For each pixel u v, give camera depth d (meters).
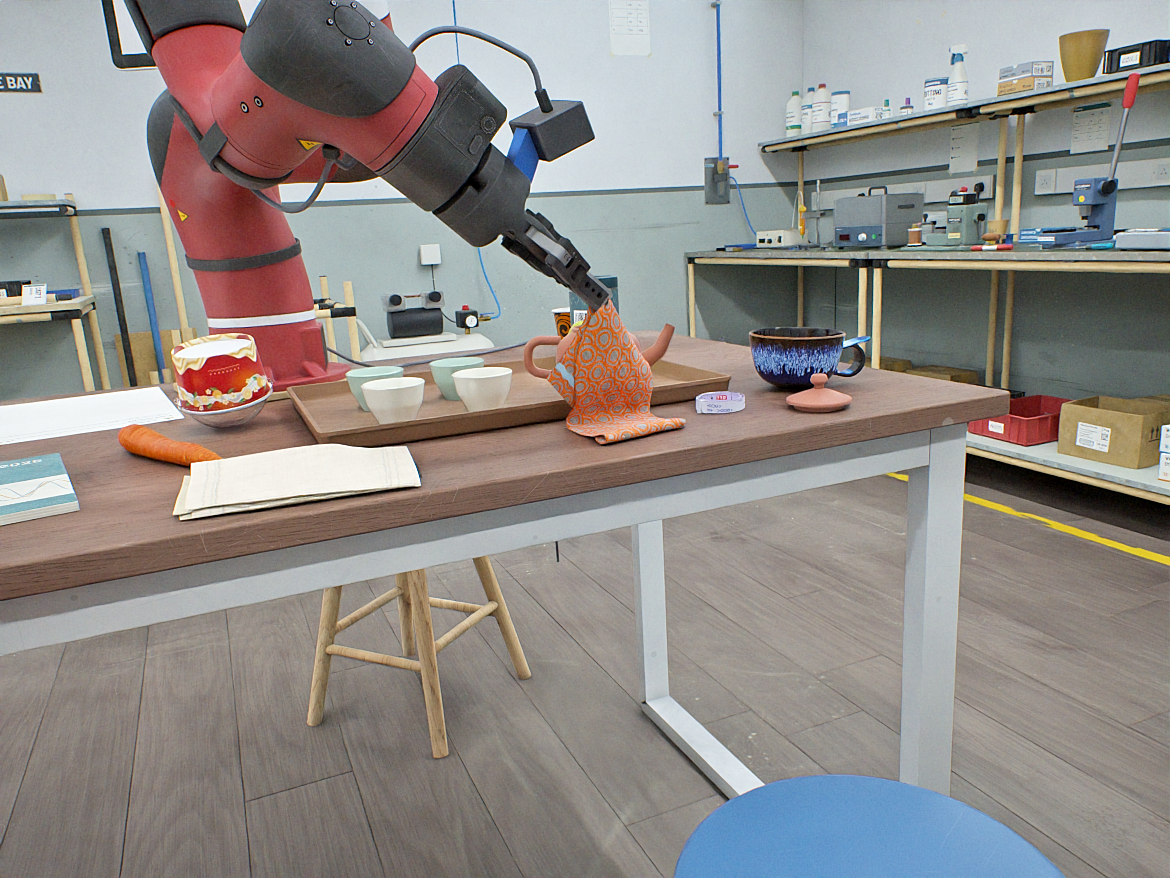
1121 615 2.009
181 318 3.560
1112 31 3.076
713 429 0.816
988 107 3.235
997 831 0.692
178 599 0.645
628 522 0.789
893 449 0.900
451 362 1.045
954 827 0.701
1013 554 2.390
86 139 3.372
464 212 0.701
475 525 0.729
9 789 1.599
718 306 4.652
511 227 0.714
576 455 0.751
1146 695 1.683
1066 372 3.431
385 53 0.630
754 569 2.389
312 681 1.738
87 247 3.442
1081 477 2.592
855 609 2.114
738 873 0.665
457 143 0.672
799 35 4.526
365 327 3.675
